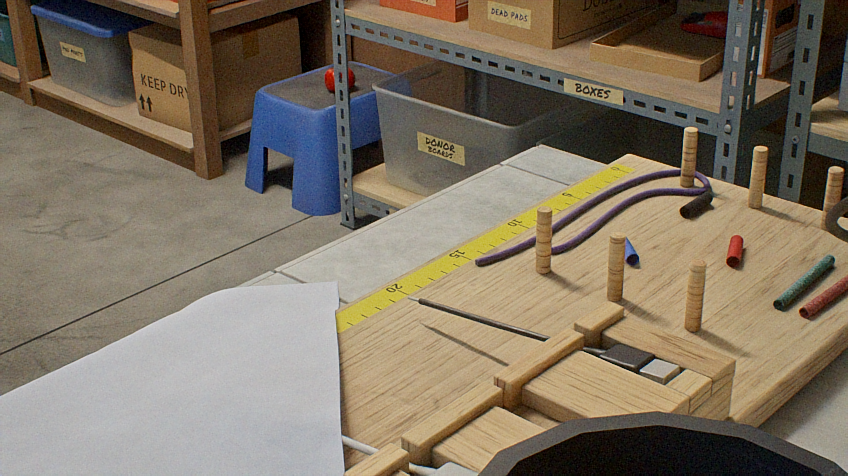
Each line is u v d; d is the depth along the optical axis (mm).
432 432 475
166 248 2549
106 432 535
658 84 1991
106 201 2759
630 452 77
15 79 3298
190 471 508
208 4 2759
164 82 2917
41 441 557
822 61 2076
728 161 1919
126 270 2466
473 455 468
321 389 535
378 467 457
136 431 533
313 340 591
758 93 1946
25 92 3301
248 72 2947
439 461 473
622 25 2275
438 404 549
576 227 701
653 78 2017
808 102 1847
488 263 665
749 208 718
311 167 2646
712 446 76
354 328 609
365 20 2372
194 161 2879
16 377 2126
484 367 575
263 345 600
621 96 2018
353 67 2860
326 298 672
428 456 475
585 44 2180
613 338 541
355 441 492
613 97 2030
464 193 793
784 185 1923
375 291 641
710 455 77
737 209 717
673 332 599
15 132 3140
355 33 2403
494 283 646
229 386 551
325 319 611
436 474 460
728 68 1863
